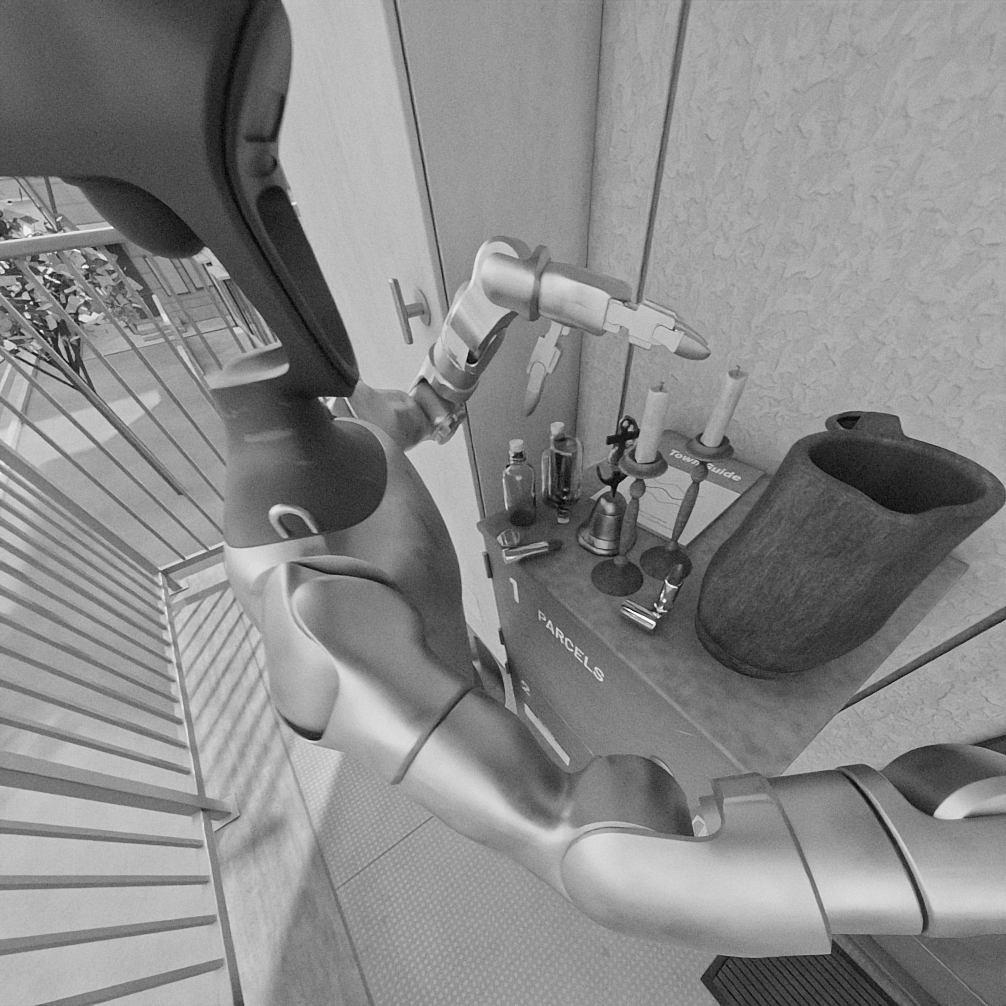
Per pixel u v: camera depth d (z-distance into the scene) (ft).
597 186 1.632
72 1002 1.939
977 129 0.886
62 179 0.433
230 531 0.688
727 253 1.389
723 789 0.512
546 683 2.037
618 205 1.604
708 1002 2.863
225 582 5.971
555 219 1.646
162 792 3.200
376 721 0.532
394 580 0.723
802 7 0.991
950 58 0.868
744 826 0.460
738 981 2.904
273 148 0.529
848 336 1.245
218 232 0.418
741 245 1.345
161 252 0.500
